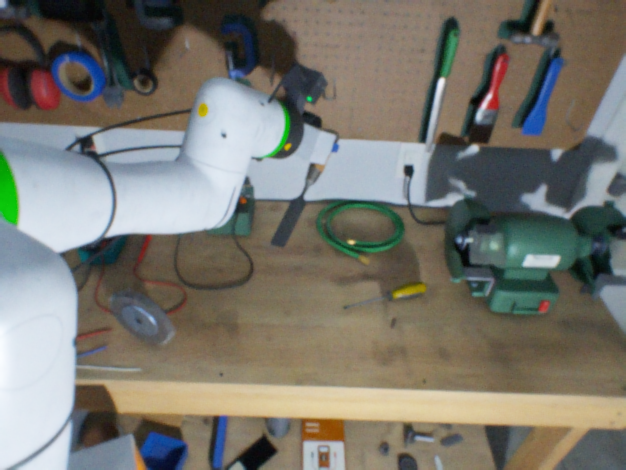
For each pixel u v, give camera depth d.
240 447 1.462
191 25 1.034
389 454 1.469
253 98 0.654
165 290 1.062
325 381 0.897
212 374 0.897
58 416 0.277
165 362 0.913
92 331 0.962
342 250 1.190
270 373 0.905
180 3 1.005
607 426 0.979
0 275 0.218
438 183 1.336
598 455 1.726
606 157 1.260
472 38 1.048
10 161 0.390
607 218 0.955
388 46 1.061
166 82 1.120
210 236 1.219
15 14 0.963
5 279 0.219
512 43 1.055
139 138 1.248
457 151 1.267
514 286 1.023
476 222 1.016
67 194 0.432
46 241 0.427
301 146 0.801
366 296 1.079
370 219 1.313
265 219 1.289
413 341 0.983
